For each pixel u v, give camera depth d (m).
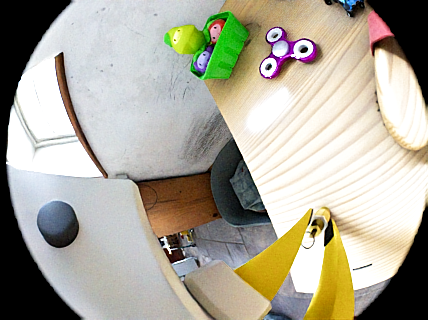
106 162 0.545
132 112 0.388
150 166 0.781
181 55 0.288
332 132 0.079
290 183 0.119
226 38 0.124
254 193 0.849
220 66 0.159
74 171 0.502
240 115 0.175
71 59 0.104
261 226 0.918
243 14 0.129
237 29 0.118
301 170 0.108
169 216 0.868
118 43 0.170
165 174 0.982
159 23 0.177
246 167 0.851
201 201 1.059
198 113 0.538
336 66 0.061
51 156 0.387
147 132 0.512
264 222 0.738
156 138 0.573
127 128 0.438
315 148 0.095
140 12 0.126
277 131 0.129
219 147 0.904
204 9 0.178
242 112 0.171
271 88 0.126
